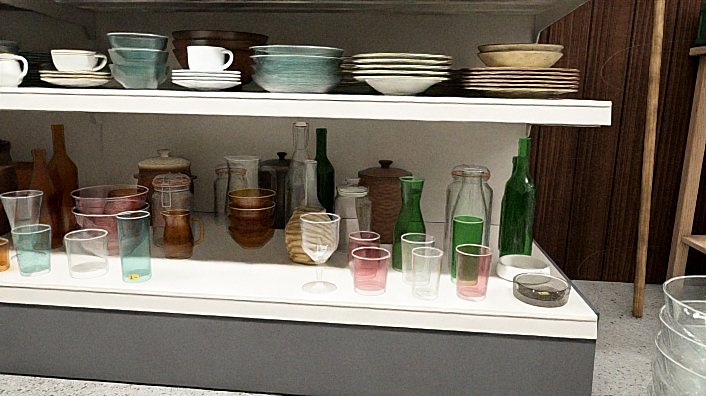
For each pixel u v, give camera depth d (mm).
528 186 1670
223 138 1632
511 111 954
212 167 1654
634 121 1599
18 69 1095
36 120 1680
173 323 1041
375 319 1000
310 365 1023
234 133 1625
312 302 1010
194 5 1431
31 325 1071
